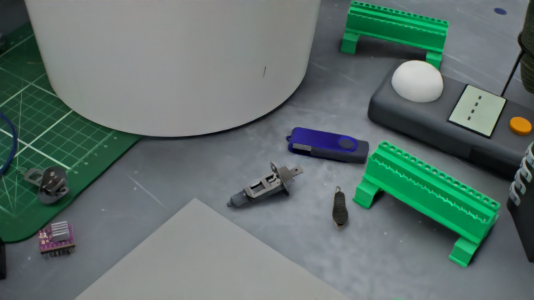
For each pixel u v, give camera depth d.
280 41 0.406
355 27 0.513
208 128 0.429
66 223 0.354
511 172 0.410
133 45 0.369
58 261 0.353
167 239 0.366
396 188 0.383
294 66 0.444
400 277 0.358
